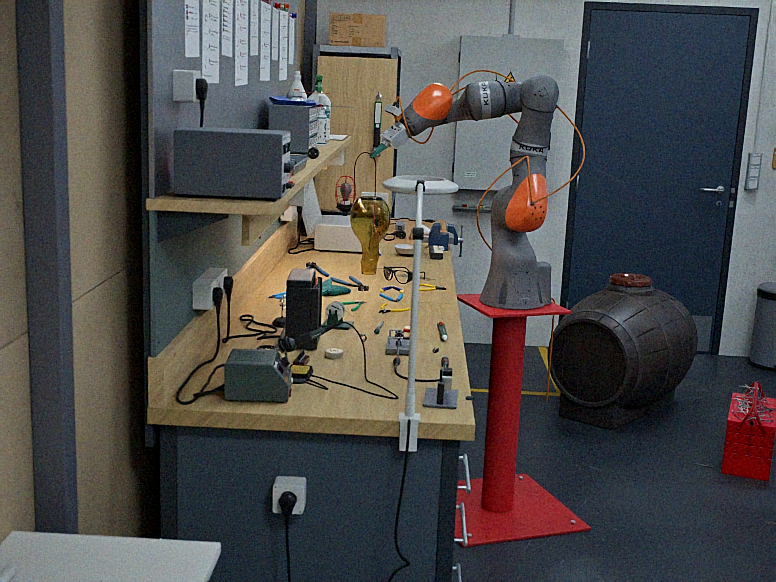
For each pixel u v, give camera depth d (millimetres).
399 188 2494
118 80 2156
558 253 6180
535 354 6120
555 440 4677
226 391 2309
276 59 3812
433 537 2334
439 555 2339
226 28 2835
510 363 3717
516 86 3601
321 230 4249
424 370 2627
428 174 6106
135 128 2302
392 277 3718
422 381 2527
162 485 2328
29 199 1664
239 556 2364
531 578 3378
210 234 2753
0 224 1583
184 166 2169
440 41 5933
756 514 3958
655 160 6038
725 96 5941
